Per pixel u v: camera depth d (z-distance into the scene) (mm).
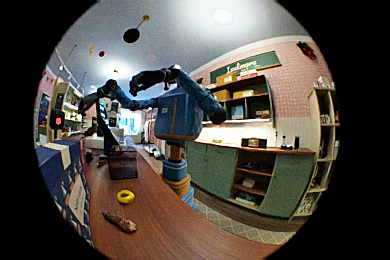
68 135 264
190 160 1721
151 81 344
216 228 73
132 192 142
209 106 392
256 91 1136
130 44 1204
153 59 1821
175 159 777
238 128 1388
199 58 1797
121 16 461
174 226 80
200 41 1282
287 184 447
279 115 861
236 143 1389
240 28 771
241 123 1349
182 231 71
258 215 581
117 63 1704
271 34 563
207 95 391
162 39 1235
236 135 1404
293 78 601
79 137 463
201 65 2055
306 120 499
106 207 73
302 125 556
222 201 1084
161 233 63
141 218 82
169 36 1173
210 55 1649
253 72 979
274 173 616
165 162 766
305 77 405
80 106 245
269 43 750
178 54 1697
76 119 1302
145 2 355
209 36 1128
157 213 102
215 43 1277
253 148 872
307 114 482
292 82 632
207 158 1400
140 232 55
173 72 373
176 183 680
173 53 1662
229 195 1006
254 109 1173
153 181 207
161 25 897
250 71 1013
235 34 939
